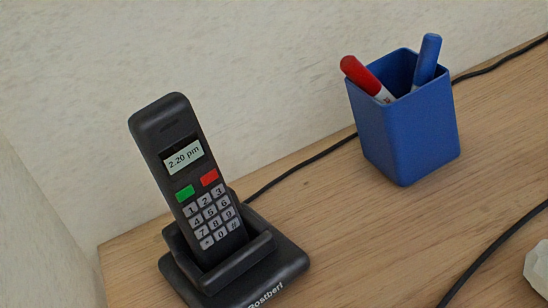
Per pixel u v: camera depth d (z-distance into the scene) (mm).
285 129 659
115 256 611
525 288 461
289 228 577
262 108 636
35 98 545
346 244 543
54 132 565
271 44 606
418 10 652
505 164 569
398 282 496
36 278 456
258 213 605
